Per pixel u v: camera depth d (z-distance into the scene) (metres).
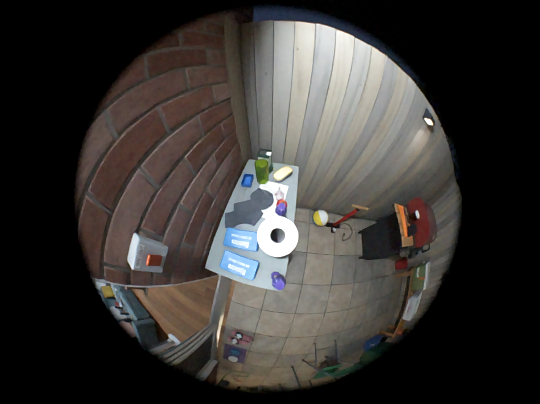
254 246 0.434
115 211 0.067
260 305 0.852
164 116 0.136
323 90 0.341
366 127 0.407
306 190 1.117
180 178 0.258
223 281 0.982
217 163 0.436
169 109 0.138
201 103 0.228
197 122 0.252
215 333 0.533
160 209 0.199
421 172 0.314
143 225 0.144
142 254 0.108
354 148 0.566
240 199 0.593
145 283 0.106
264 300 0.887
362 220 1.353
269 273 0.402
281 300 0.884
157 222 0.190
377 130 0.380
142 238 0.122
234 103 0.398
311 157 0.756
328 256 1.130
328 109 0.425
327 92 0.346
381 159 0.524
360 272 0.951
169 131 0.172
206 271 0.443
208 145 0.345
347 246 1.172
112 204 0.059
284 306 0.841
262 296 0.913
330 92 0.336
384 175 0.617
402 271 0.672
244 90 0.423
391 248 0.583
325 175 0.870
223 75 0.233
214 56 0.128
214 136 0.361
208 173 0.391
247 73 0.327
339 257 1.108
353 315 0.608
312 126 0.550
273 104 0.485
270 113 0.539
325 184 0.965
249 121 0.608
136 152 0.102
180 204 0.276
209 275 0.467
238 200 0.590
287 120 0.559
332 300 0.818
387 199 0.823
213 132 0.347
